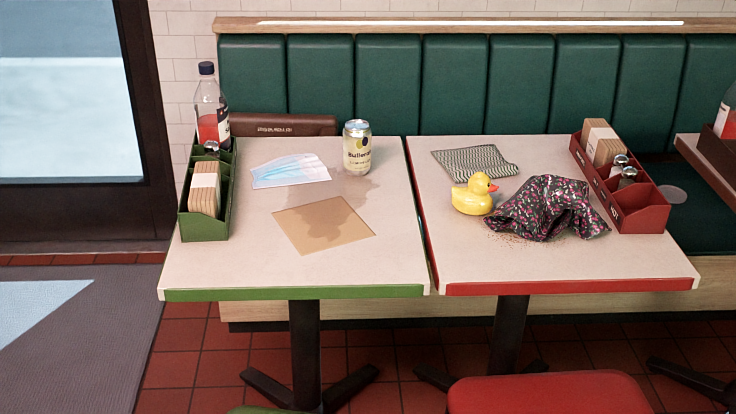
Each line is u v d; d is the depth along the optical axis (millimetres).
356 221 1459
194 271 1307
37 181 2499
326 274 1307
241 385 2058
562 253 1378
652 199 1482
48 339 2193
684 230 2009
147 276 2468
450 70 2141
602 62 2160
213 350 2177
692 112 2240
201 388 2045
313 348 1733
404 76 2139
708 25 2150
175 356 2152
